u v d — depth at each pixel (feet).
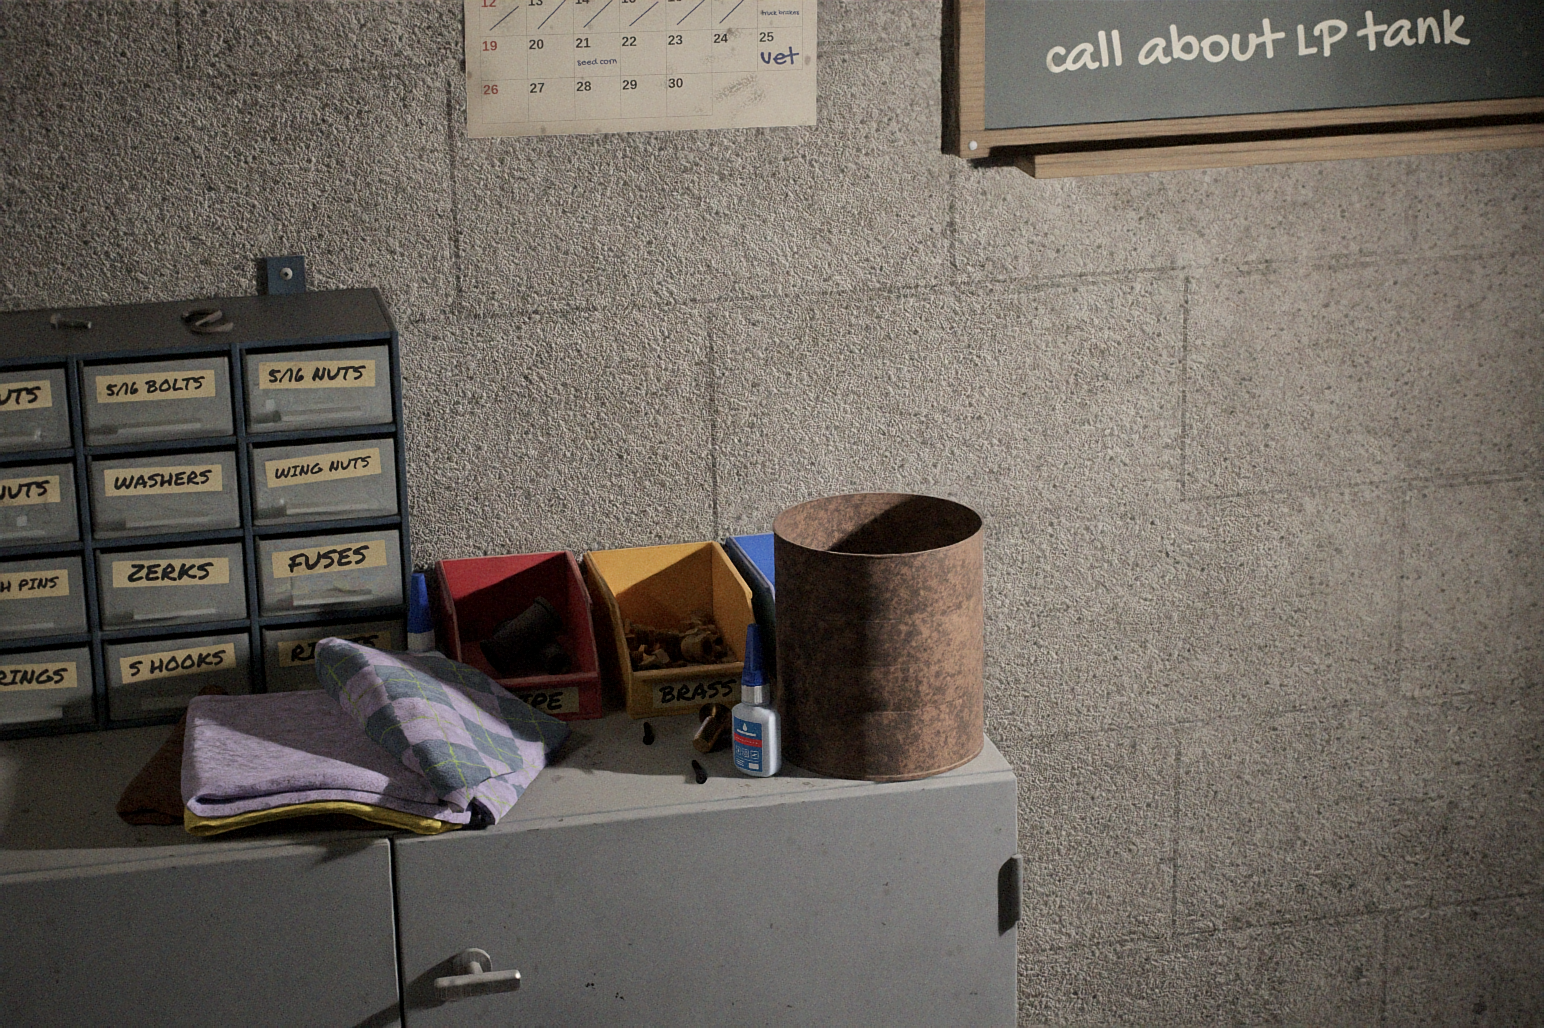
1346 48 8.480
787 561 7.343
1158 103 8.408
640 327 8.309
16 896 6.935
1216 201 8.560
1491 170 8.712
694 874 7.278
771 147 8.245
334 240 8.064
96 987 7.037
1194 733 9.011
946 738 7.392
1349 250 8.686
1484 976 9.462
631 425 8.381
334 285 8.097
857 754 7.359
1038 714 8.887
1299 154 8.360
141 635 7.737
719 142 8.210
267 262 8.024
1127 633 8.874
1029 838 8.993
